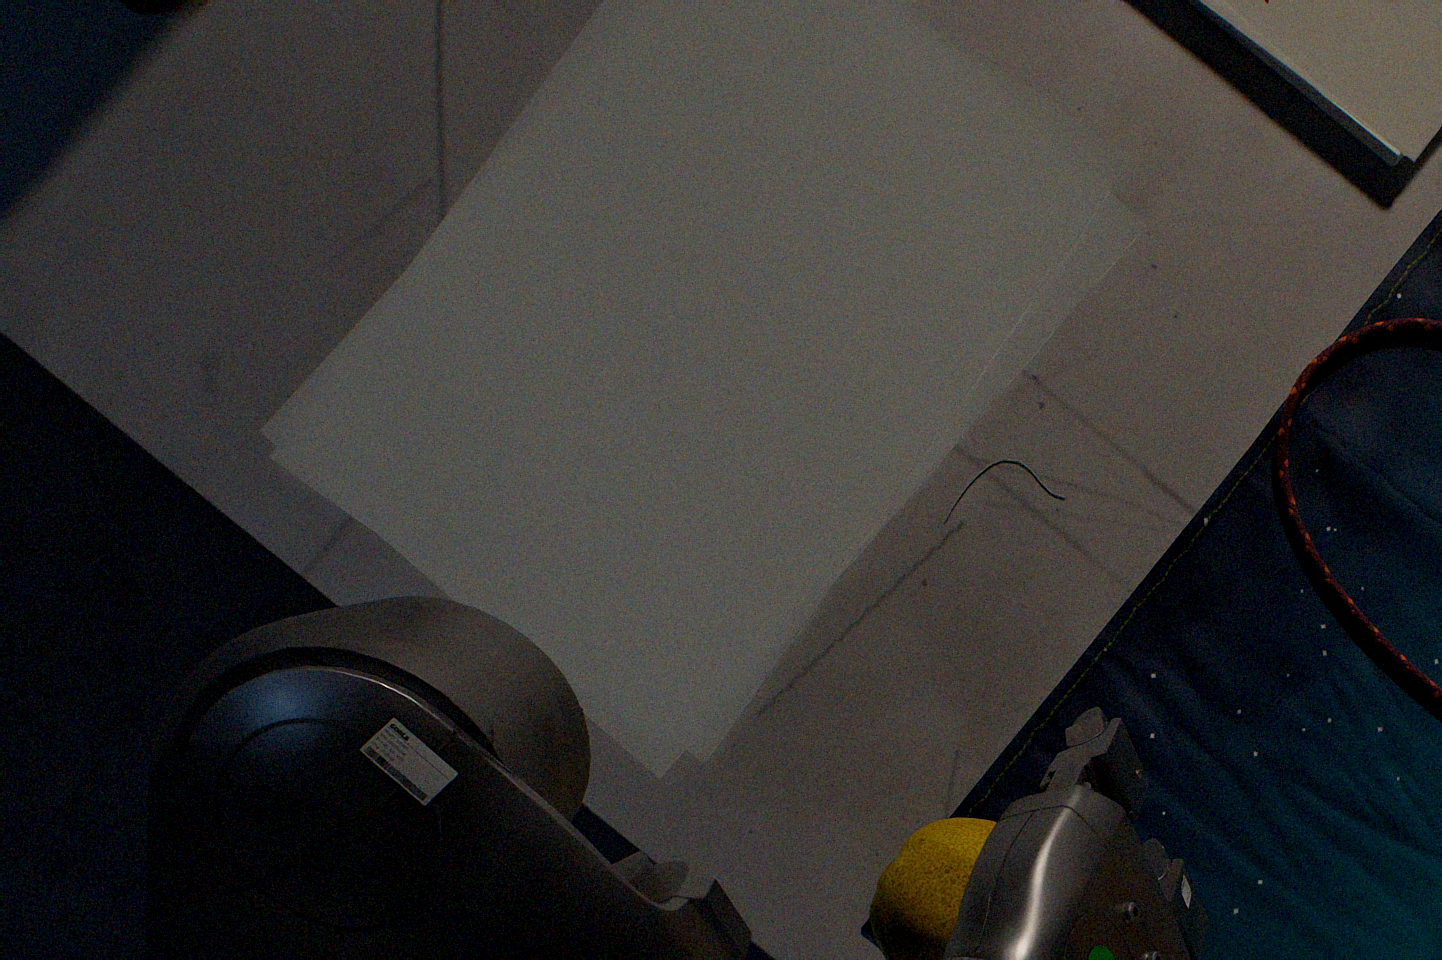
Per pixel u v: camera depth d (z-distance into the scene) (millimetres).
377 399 558
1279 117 568
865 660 559
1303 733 558
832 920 555
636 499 557
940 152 563
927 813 557
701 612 556
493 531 557
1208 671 558
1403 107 553
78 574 1482
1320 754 557
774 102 563
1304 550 557
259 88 565
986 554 561
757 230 562
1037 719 557
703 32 564
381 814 268
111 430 1487
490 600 556
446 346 559
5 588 1481
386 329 559
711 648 556
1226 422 563
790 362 560
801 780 557
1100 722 484
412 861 272
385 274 563
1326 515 561
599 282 560
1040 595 560
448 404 558
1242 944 555
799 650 559
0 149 564
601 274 561
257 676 268
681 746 554
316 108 565
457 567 556
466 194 561
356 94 565
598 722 556
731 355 560
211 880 284
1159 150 567
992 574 560
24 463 1485
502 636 307
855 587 560
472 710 275
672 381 559
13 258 562
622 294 560
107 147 564
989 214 562
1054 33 568
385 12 567
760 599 556
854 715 558
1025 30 568
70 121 564
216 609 1481
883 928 499
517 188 561
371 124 565
